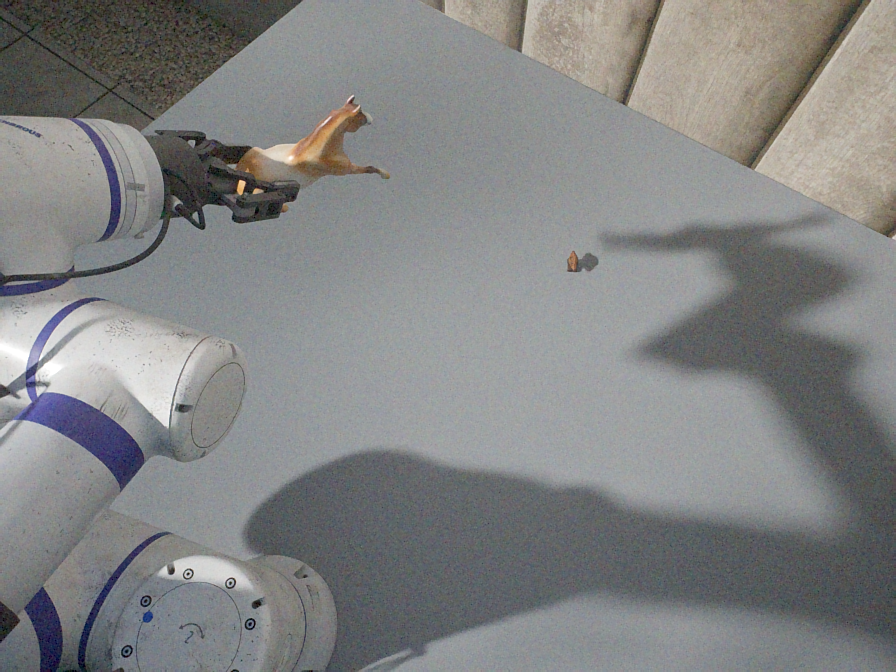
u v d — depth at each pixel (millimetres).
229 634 596
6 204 413
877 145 1020
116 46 2401
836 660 841
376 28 1368
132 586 620
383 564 891
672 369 1021
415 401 997
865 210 1122
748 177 1193
